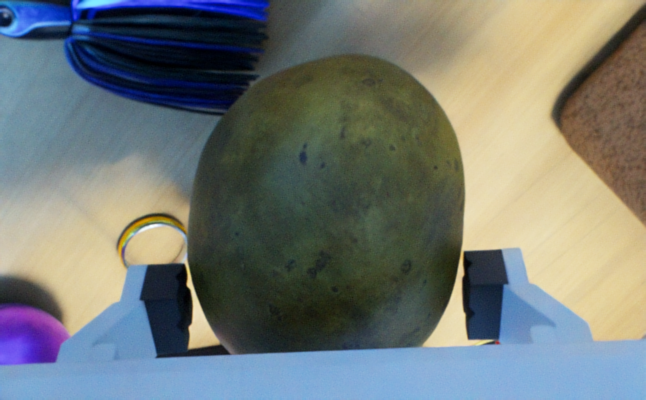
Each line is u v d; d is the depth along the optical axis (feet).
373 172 0.684
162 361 0.678
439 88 1.023
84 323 1.084
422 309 0.767
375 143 0.681
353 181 0.684
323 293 0.720
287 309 0.734
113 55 0.836
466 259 0.788
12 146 0.903
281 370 0.660
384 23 0.946
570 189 1.194
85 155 0.937
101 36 0.819
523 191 1.170
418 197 0.702
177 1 0.821
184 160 0.980
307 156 0.685
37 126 0.897
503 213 1.185
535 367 0.647
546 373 0.642
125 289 0.786
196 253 0.787
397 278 0.724
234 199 0.722
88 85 0.886
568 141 1.079
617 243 1.295
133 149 0.951
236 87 0.894
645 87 0.995
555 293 1.324
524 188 1.167
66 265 1.021
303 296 0.724
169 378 0.662
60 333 0.985
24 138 0.901
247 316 0.759
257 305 0.745
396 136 0.685
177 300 0.779
